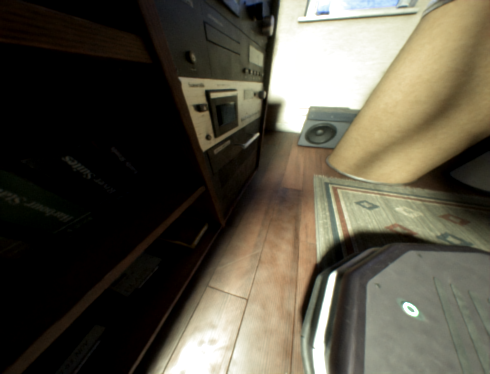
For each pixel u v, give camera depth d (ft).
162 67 0.425
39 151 0.493
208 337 1.097
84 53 0.289
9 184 0.422
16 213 0.450
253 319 1.184
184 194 0.844
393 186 2.790
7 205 0.430
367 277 0.829
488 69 1.420
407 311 0.699
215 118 0.837
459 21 1.405
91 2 0.347
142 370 0.968
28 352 0.350
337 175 3.112
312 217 2.109
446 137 1.934
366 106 2.459
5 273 0.485
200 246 1.371
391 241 1.780
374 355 0.587
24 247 0.528
